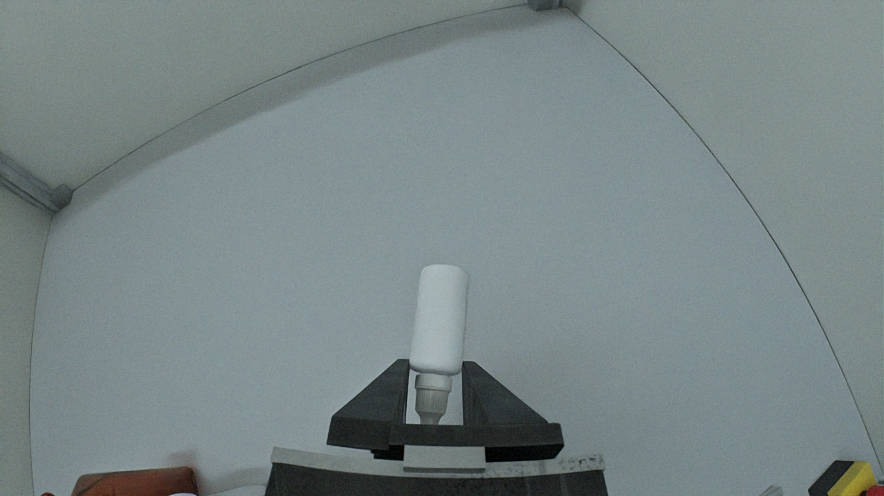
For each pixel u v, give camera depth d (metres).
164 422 0.370
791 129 0.312
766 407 0.310
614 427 0.333
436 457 0.090
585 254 0.419
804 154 0.306
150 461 0.347
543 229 0.438
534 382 0.364
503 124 0.514
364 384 0.379
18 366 0.387
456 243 0.440
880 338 0.243
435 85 0.563
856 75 0.204
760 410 0.310
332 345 0.401
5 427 0.319
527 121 0.514
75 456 0.346
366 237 0.455
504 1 0.646
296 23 0.546
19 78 0.346
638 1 0.467
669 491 0.294
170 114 0.580
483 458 0.090
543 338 0.383
